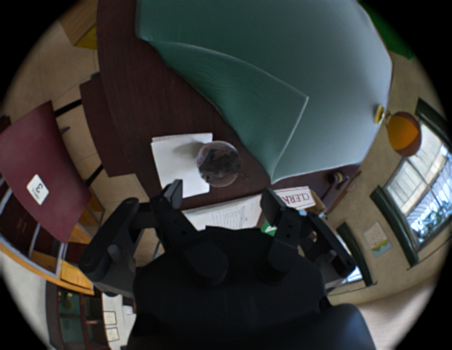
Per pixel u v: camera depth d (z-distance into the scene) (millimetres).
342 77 159
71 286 338
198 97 174
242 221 461
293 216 82
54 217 180
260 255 52
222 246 55
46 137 127
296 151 308
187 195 304
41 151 119
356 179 1482
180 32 90
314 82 176
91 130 313
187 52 115
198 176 280
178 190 106
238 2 58
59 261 326
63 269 334
